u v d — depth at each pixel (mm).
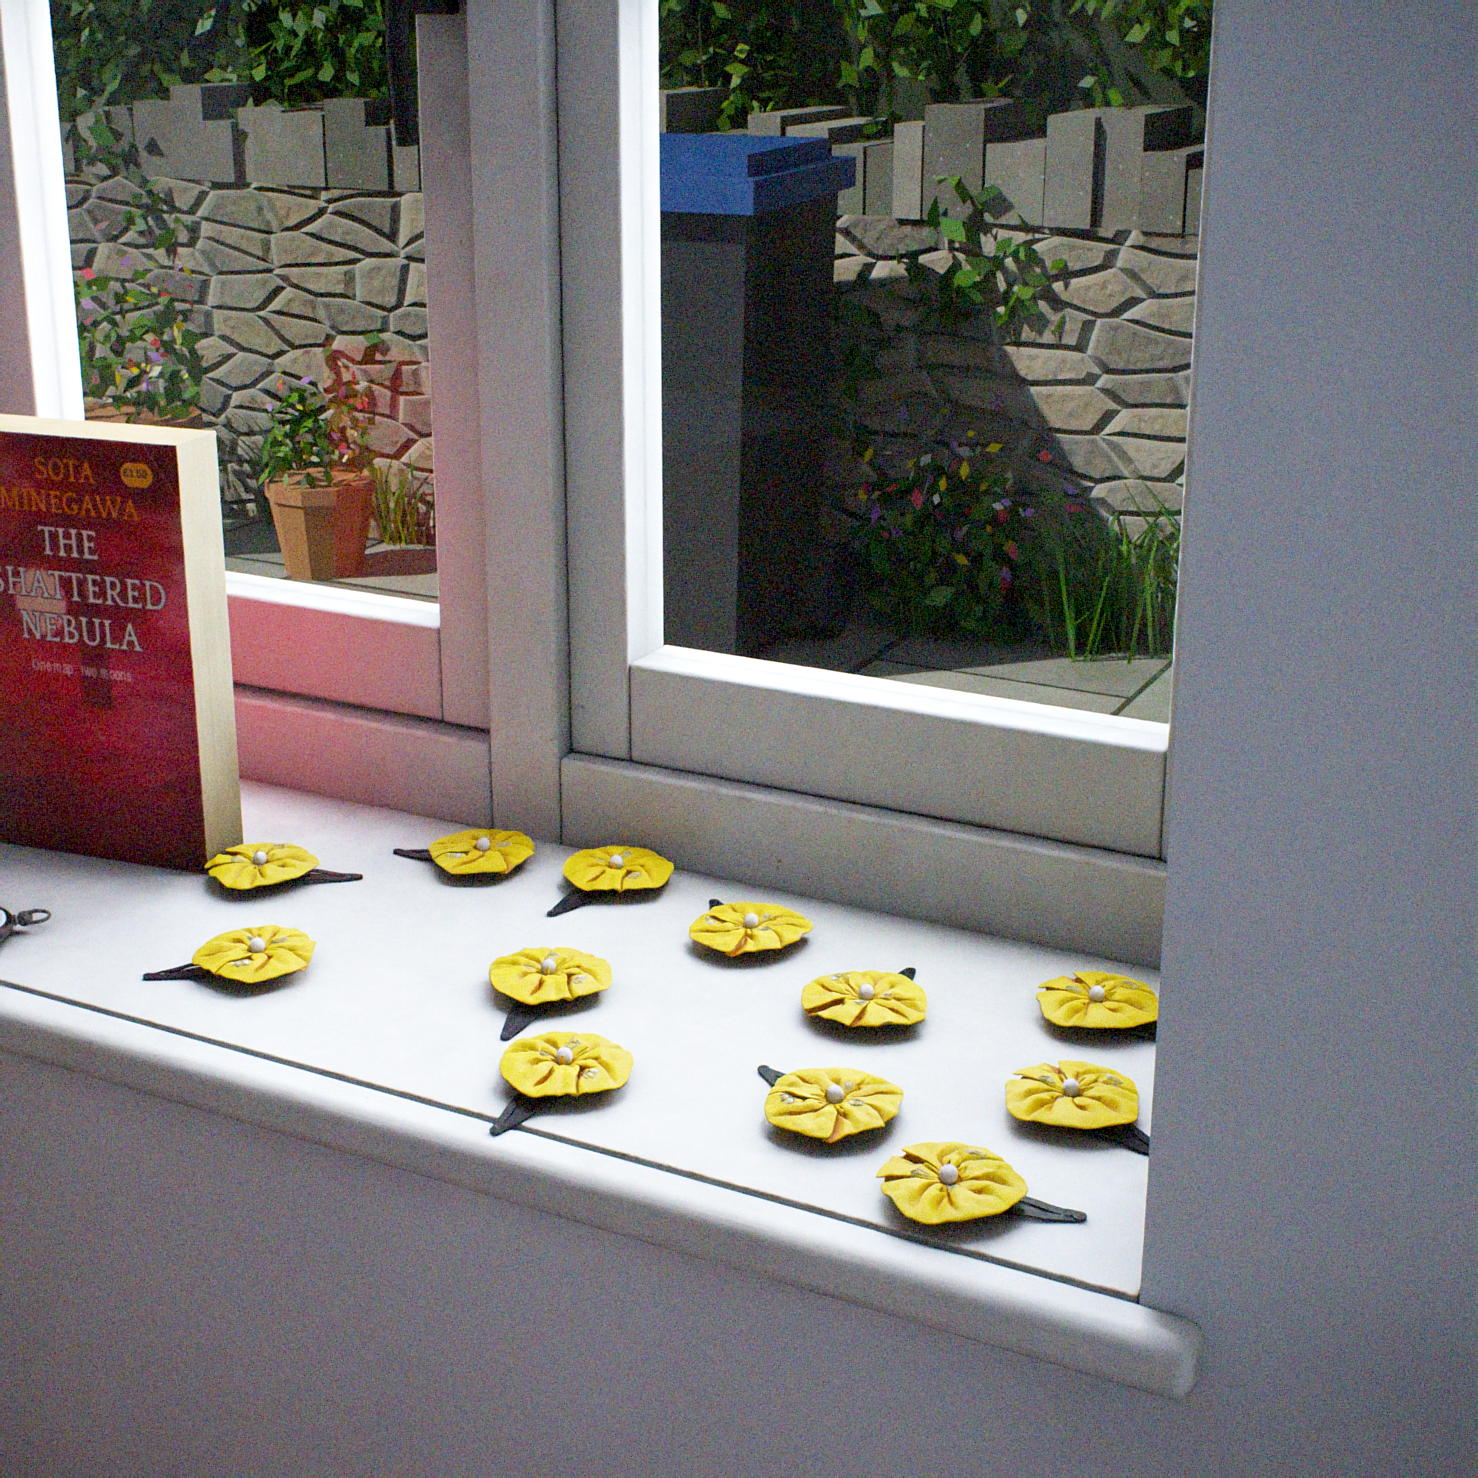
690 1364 1007
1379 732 779
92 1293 1195
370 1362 1106
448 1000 1138
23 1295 1224
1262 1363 867
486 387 1280
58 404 1490
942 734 1215
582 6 1202
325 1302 1110
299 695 1441
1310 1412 862
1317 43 728
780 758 1269
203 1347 1164
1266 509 777
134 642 1266
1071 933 1194
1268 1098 836
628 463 1269
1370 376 748
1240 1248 858
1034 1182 967
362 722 1393
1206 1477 892
